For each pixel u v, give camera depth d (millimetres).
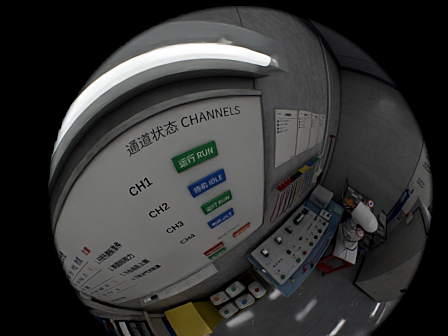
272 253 644
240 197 347
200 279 405
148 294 286
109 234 119
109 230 119
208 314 652
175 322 427
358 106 441
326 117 508
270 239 721
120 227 140
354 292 546
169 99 112
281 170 443
